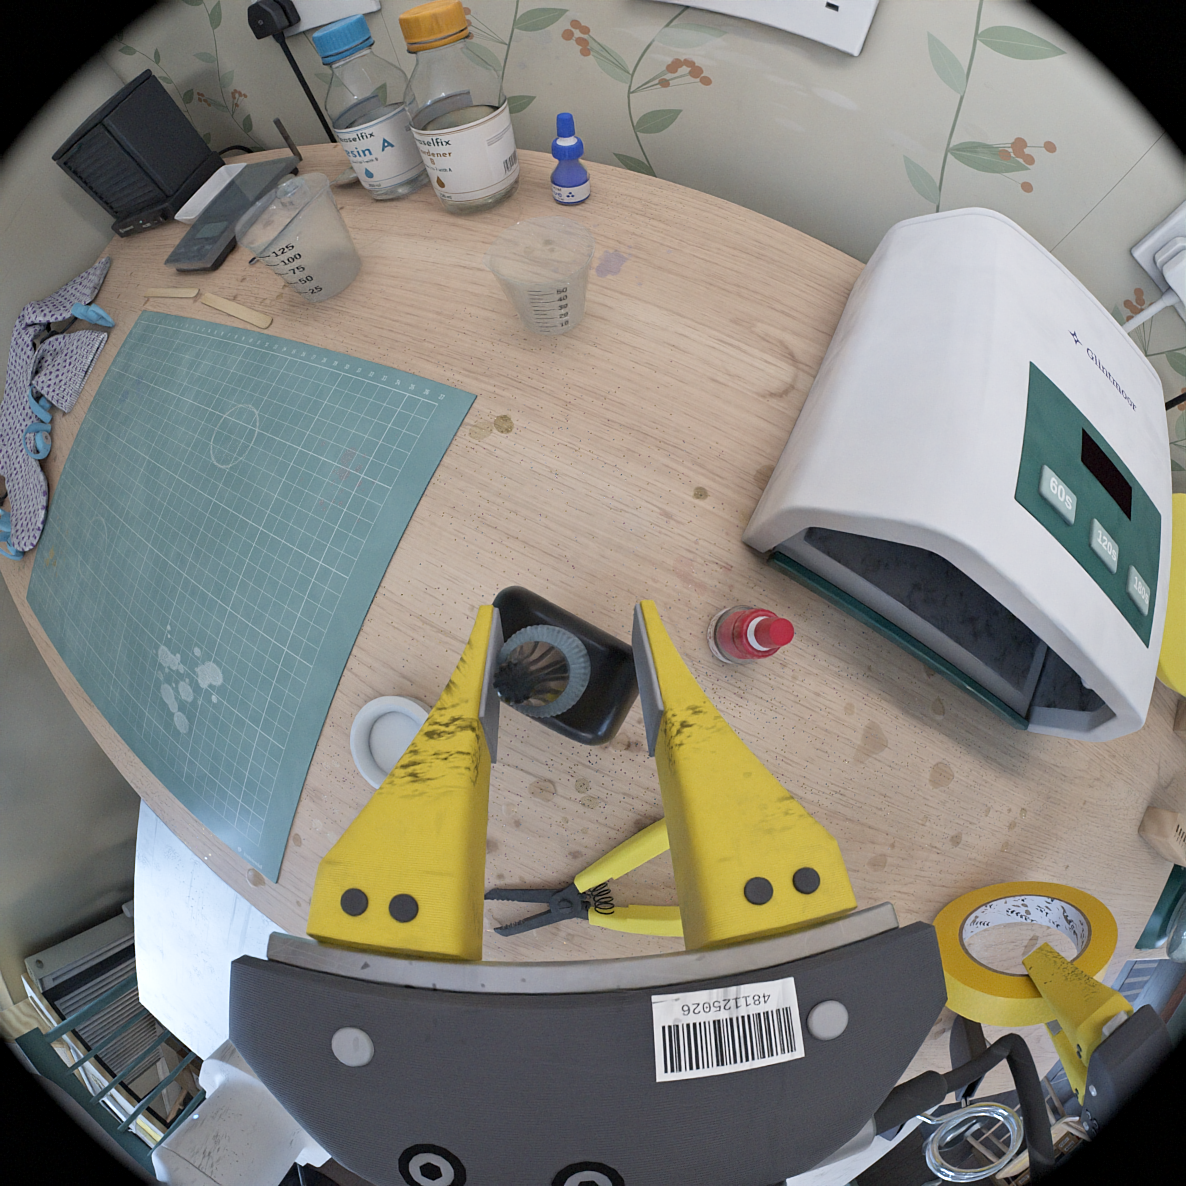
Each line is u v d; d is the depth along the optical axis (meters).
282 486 0.227
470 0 0.139
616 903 0.202
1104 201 0.090
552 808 0.208
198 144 0.219
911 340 0.138
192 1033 0.223
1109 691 0.104
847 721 0.208
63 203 0.182
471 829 0.070
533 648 0.093
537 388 0.228
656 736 0.094
